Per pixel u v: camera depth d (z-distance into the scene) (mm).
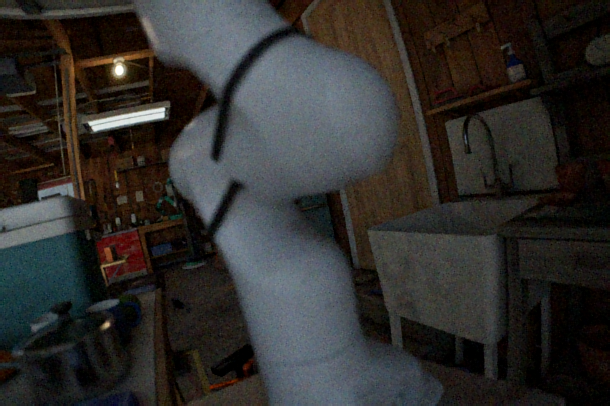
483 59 1156
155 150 6378
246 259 268
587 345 853
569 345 966
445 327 930
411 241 988
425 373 380
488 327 773
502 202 1132
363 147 206
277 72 206
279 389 268
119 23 3469
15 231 529
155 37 224
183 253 6586
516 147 1125
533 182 1086
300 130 206
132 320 658
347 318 274
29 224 544
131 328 565
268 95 208
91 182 5652
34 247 548
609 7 702
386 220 2024
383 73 1744
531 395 279
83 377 332
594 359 761
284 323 255
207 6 205
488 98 1122
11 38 2956
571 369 860
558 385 767
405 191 1818
